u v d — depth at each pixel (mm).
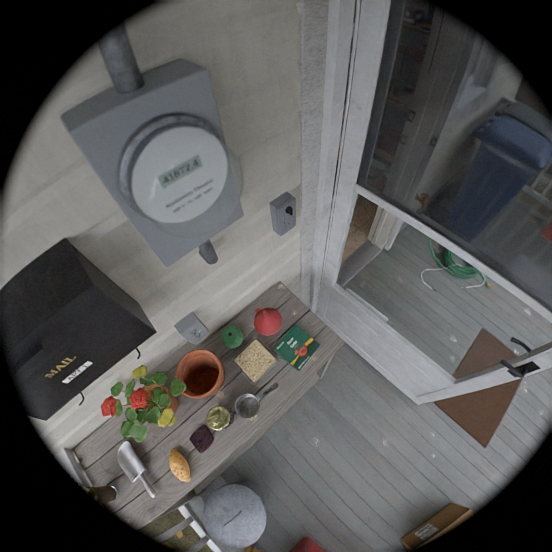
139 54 331
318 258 1229
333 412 1619
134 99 293
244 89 491
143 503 723
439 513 1265
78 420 744
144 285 624
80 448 802
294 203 785
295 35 473
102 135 292
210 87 350
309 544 1152
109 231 474
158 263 615
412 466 1436
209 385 923
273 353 987
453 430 1526
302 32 472
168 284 685
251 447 1523
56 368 439
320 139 734
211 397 910
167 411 733
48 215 373
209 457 808
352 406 1637
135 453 782
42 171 328
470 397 1617
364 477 1421
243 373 951
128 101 290
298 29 468
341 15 464
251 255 880
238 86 480
